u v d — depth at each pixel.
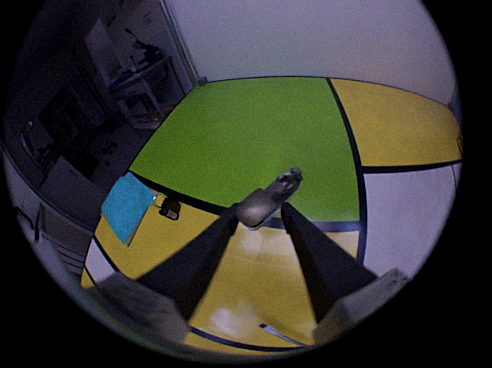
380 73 0.360
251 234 0.209
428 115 0.172
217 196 0.280
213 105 0.538
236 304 0.114
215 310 0.106
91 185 0.991
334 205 0.198
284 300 0.104
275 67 0.567
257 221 0.077
